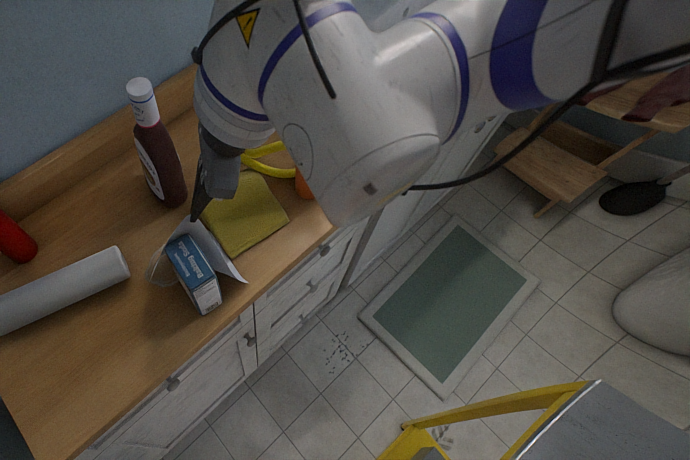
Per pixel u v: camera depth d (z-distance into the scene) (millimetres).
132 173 822
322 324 1564
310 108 274
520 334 1542
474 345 1514
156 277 731
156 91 801
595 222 1727
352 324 1563
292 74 277
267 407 1445
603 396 612
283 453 1386
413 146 255
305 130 282
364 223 1021
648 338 1509
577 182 1600
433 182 1268
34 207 779
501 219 1742
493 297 1593
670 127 1462
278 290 883
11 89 643
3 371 667
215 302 683
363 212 308
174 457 1384
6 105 653
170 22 748
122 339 687
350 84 262
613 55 235
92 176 820
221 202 759
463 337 1530
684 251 1634
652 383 1481
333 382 1477
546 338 1536
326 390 1466
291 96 282
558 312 1576
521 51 257
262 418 1431
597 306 1585
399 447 1250
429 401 1449
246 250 751
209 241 643
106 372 665
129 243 759
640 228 1709
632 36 228
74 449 619
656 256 1661
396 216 1265
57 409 643
